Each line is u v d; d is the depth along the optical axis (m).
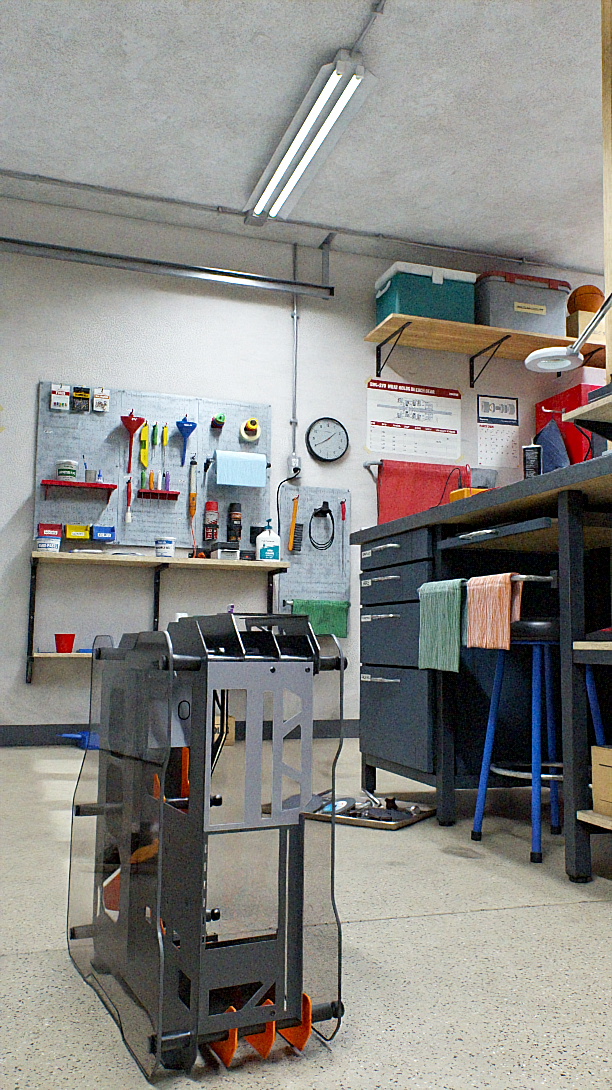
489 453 5.367
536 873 2.032
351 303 5.175
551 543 2.491
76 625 4.518
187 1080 1.056
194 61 3.524
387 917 1.688
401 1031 1.194
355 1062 1.105
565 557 2.034
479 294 5.079
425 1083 1.056
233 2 3.204
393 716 2.820
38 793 3.012
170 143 4.094
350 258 5.201
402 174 4.332
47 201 4.648
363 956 1.475
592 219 4.768
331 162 4.233
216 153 4.170
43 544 4.244
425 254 5.203
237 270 4.974
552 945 1.546
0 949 1.493
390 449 5.163
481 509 2.352
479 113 3.839
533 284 5.063
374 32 3.347
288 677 1.129
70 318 4.657
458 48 3.431
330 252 5.164
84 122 3.944
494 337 5.026
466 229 4.890
